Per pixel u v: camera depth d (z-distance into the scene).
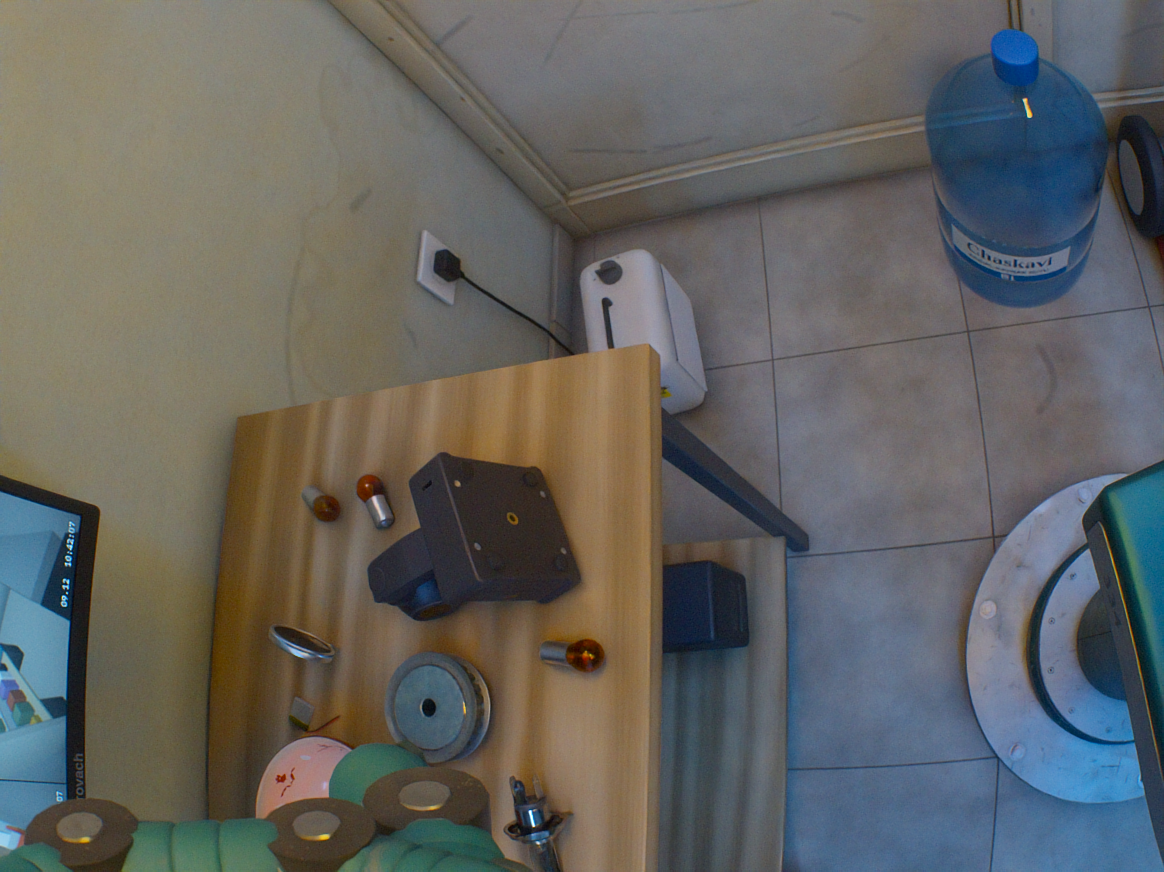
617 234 1.537
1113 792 0.824
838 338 1.274
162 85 0.712
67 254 0.607
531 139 1.319
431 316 1.125
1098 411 1.038
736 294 1.383
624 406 0.569
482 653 0.562
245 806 0.620
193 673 0.682
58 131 0.594
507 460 0.601
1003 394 1.120
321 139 0.944
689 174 1.369
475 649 0.565
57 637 0.462
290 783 0.545
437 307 1.141
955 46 1.016
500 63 1.137
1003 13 0.928
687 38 1.073
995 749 0.934
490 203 1.316
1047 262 0.977
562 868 0.484
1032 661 0.906
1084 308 1.087
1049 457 1.059
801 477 1.237
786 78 1.139
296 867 0.085
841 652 1.126
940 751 1.009
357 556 0.640
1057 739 0.893
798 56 1.089
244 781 0.628
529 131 1.298
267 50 0.859
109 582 0.615
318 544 0.663
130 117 0.674
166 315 0.711
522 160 1.334
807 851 1.047
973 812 0.953
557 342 1.444
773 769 0.972
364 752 0.132
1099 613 0.728
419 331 1.095
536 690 0.534
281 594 0.667
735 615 0.987
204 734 0.677
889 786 1.026
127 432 0.657
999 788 0.947
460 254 1.213
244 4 0.822
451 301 1.156
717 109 1.224
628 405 0.568
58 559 0.476
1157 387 0.996
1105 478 0.968
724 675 1.044
